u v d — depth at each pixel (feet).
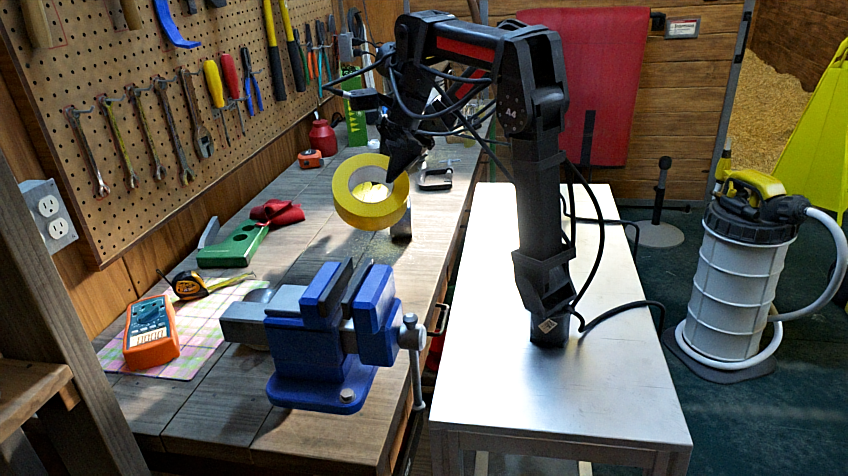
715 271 6.152
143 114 3.421
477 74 3.558
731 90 9.157
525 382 2.558
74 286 3.103
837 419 5.888
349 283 3.523
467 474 5.587
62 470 3.083
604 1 8.937
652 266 8.751
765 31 18.204
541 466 5.610
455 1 9.637
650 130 9.771
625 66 8.727
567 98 2.383
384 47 3.044
